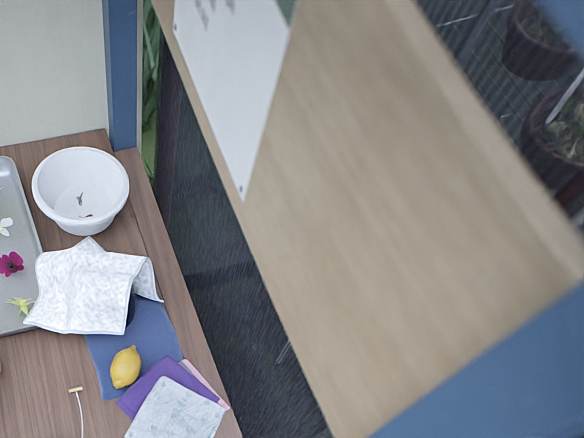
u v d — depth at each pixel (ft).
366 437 1.220
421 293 0.938
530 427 0.748
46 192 2.955
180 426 2.465
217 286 3.104
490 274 0.798
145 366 2.641
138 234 2.979
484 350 0.839
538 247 0.722
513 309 0.776
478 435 0.839
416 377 1.001
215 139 1.698
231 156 1.592
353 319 1.153
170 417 2.475
